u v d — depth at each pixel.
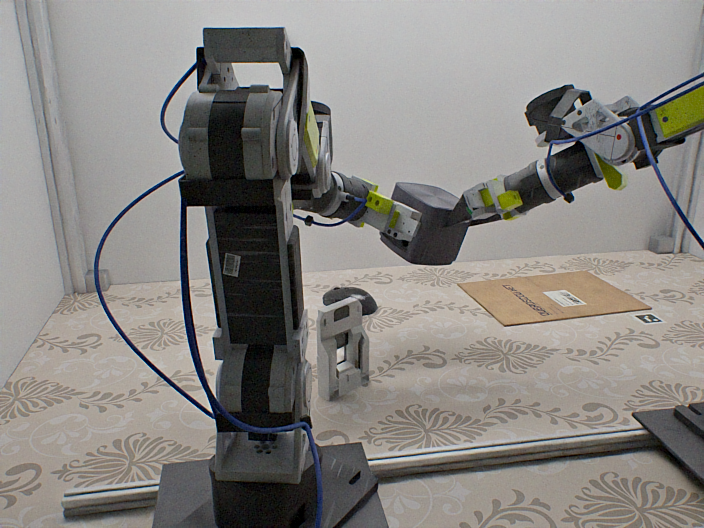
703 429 0.761
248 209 0.543
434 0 1.251
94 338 1.086
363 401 0.891
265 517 0.569
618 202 1.468
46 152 1.181
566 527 0.660
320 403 0.887
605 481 0.728
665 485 0.722
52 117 1.163
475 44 1.293
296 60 0.530
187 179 0.463
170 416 0.859
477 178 1.388
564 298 1.229
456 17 1.269
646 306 1.190
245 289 0.541
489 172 1.389
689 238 1.486
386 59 1.272
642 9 1.330
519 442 0.767
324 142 0.715
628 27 1.337
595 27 1.325
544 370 0.972
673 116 0.713
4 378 0.940
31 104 1.145
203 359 1.012
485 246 1.445
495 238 1.443
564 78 1.349
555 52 1.327
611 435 0.777
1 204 0.973
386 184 1.357
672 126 0.716
